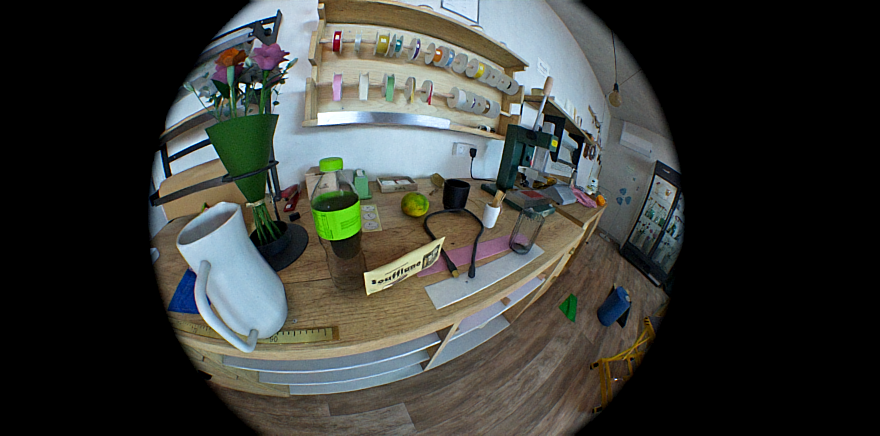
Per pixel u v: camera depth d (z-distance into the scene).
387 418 0.457
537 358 0.713
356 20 0.339
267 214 0.267
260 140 0.187
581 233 0.480
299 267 0.272
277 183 0.544
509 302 0.555
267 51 0.103
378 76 0.514
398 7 0.285
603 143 1.889
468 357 0.804
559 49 0.655
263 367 0.222
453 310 0.237
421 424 0.438
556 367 0.607
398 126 0.664
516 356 0.764
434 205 0.566
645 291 0.804
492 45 0.458
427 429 0.411
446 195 0.508
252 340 0.095
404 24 0.394
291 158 0.547
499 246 0.391
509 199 0.607
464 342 0.806
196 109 0.203
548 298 1.167
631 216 1.674
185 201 0.241
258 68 0.130
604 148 2.031
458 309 0.239
